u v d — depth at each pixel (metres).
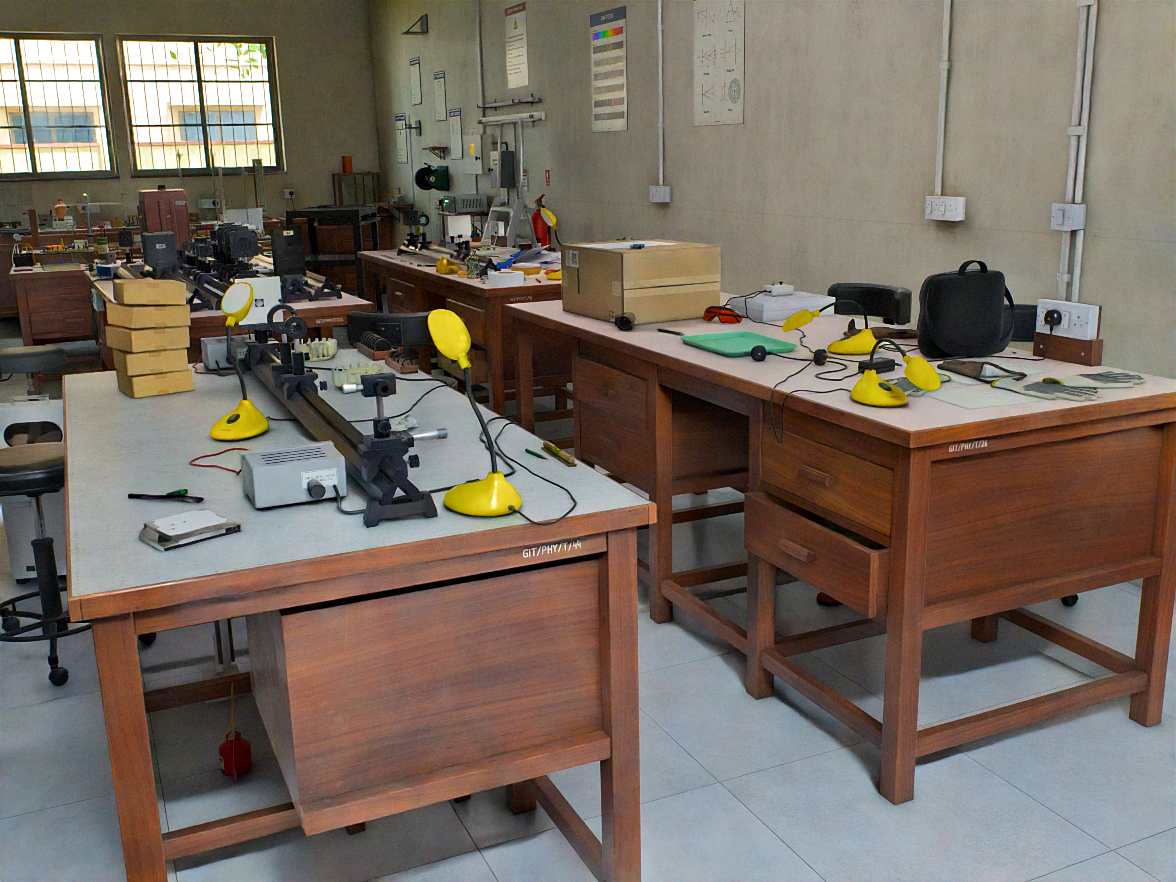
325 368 3.153
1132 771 2.690
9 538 4.002
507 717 1.938
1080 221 3.809
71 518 1.887
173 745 2.914
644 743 2.869
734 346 3.365
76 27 10.705
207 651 3.467
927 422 2.400
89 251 7.615
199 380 3.048
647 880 2.330
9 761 2.854
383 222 11.825
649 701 3.087
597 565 1.948
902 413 2.486
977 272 3.158
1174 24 3.434
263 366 2.893
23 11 10.501
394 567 1.725
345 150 11.968
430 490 1.977
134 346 2.793
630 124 6.746
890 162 4.681
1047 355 3.033
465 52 9.226
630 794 2.032
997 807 2.557
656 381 3.396
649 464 3.500
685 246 3.939
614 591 1.926
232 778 2.751
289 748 1.843
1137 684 2.853
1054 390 2.621
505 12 8.325
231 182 11.568
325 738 1.807
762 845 2.438
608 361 3.696
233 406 2.716
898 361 3.083
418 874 2.367
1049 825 2.485
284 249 4.680
